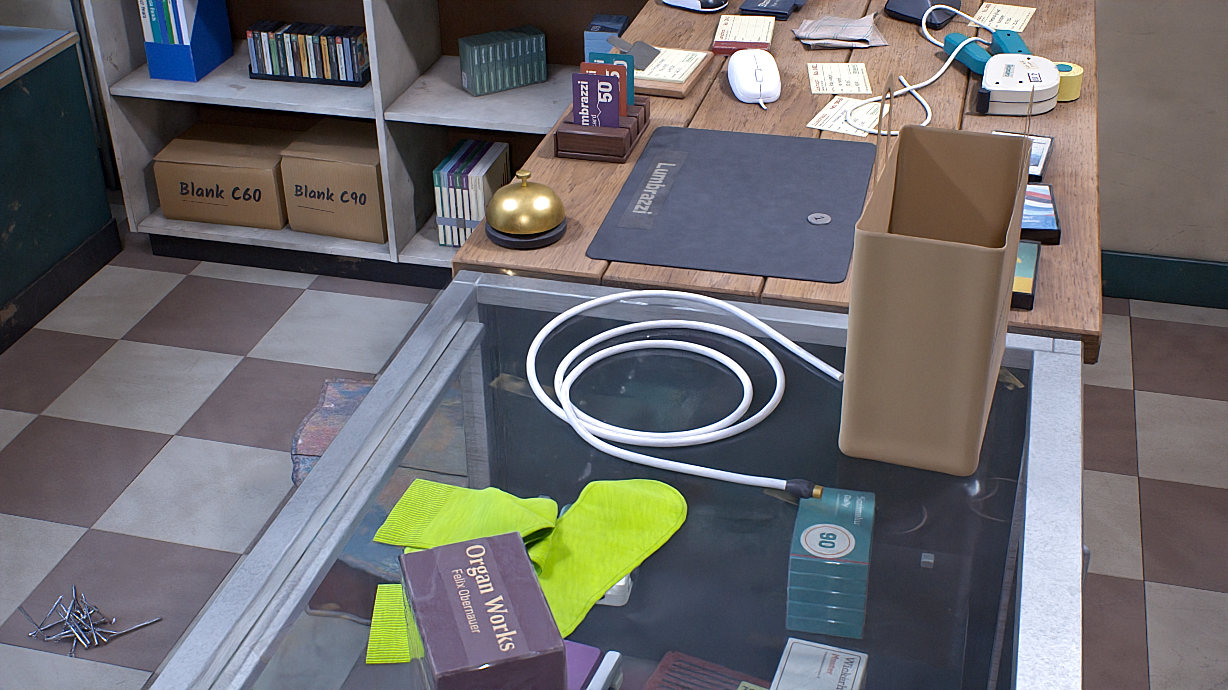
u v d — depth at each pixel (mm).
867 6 2143
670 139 1736
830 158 1682
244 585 1085
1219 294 3245
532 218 1497
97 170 3470
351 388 2535
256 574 1096
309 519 1153
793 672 1266
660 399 1521
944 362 1125
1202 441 2838
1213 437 2848
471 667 831
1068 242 1503
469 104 3193
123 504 2733
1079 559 1092
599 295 1443
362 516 1203
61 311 3352
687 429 1531
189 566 2578
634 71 1883
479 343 1504
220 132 3563
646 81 1863
